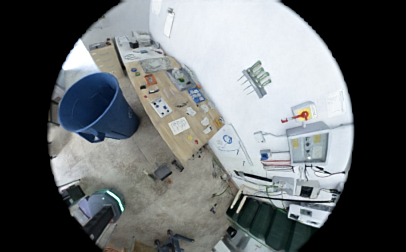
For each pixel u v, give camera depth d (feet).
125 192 2.133
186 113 1.959
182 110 1.921
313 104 0.502
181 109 1.913
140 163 2.936
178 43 1.770
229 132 2.834
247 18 0.470
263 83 1.089
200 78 2.292
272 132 1.559
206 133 2.023
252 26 0.544
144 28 1.670
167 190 3.190
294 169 1.313
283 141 1.392
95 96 1.219
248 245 2.237
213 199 4.251
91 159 1.601
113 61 1.780
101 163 1.872
